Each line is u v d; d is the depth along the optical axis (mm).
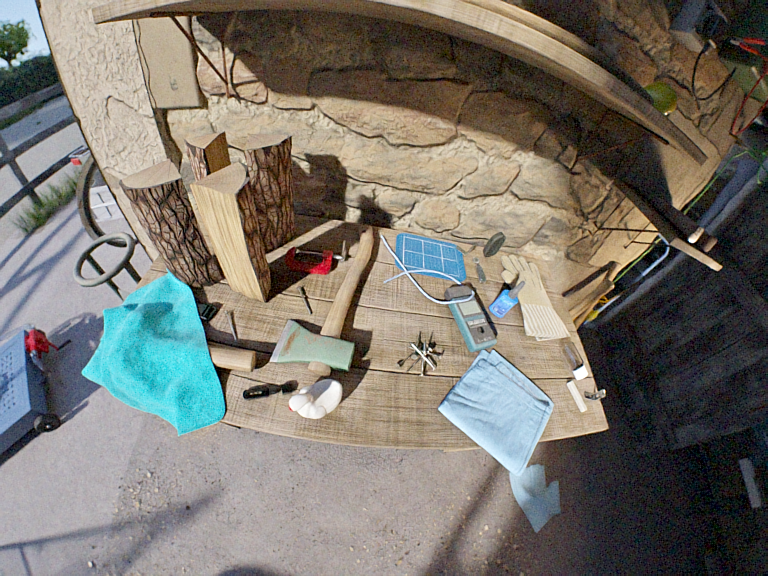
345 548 686
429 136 482
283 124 478
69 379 785
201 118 462
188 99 413
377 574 631
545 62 229
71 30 230
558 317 543
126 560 437
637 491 832
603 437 1064
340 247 577
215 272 441
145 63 336
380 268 555
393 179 568
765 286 471
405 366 420
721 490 660
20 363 598
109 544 447
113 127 431
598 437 1064
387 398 380
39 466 492
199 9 223
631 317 1288
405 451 974
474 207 622
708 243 314
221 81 396
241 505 720
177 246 356
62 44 244
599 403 410
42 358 729
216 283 458
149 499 624
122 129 440
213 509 681
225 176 295
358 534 729
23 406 508
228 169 305
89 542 415
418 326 476
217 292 446
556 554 670
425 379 410
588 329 1604
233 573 542
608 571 568
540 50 188
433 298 526
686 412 765
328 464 894
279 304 456
